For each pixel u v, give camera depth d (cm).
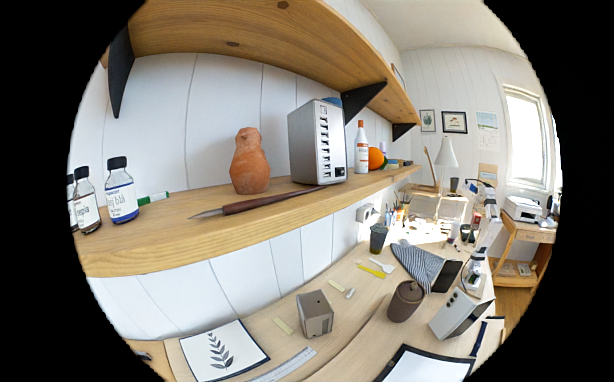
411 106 51.1
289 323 27.9
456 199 73.2
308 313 22.4
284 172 35.8
